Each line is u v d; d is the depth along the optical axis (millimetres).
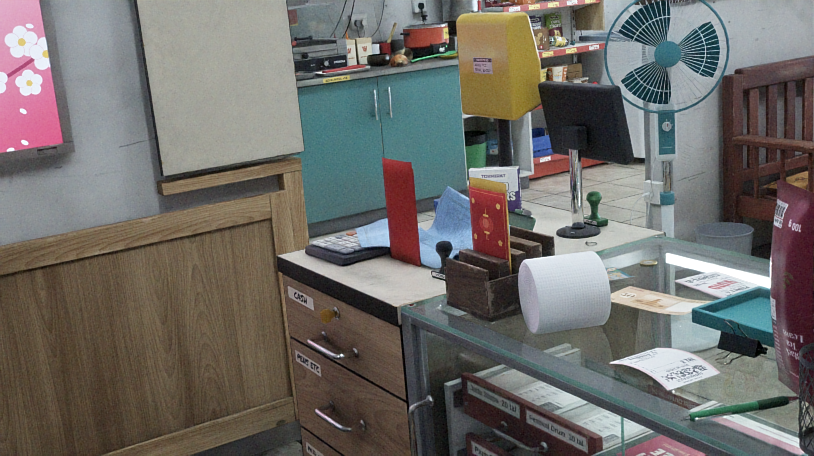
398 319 1572
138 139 2818
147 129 2826
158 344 2872
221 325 2964
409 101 5859
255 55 2898
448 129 6033
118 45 2748
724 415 1107
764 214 4224
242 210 2931
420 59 5957
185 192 2914
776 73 4342
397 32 6427
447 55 5989
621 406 1179
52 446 2759
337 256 1812
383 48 6256
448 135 6040
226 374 2998
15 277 2637
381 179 5844
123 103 2780
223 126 2876
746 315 1390
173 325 2886
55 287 2695
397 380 1622
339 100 5620
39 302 2679
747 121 4333
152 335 2858
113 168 2794
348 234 1930
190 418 2960
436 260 1733
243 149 2917
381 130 5796
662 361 1249
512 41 1892
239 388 3028
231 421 3021
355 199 5775
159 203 2879
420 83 5879
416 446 1560
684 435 1100
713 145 4327
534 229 1943
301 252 1920
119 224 2749
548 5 6628
